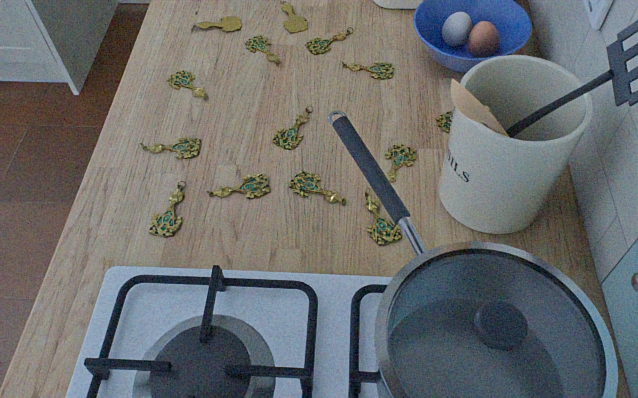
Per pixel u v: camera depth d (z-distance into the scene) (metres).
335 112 0.577
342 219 0.689
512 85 0.639
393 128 0.773
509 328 0.413
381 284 0.612
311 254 0.661
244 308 0.618
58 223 1.806
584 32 0.691
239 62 0.864
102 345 0.583
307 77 0.839
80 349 0.605
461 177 0.623
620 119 0.590
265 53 0.872
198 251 0.670
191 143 0.765
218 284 0.615
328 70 0.846
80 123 2.060
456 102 0.474
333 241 0.671
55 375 0.589
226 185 0.726
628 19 0.582
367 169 0.536
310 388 0.550
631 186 0.563
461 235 0.670
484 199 0.621
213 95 0.824
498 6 0.840
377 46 0.874
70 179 1.909
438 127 0.771
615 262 0.591
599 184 0.634
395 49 0.868
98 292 0.643
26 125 2.065
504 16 0.837
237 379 0.548
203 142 0.771
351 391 0.546
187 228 0.689
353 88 0.822
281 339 0.596
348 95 0.814
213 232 0.684
